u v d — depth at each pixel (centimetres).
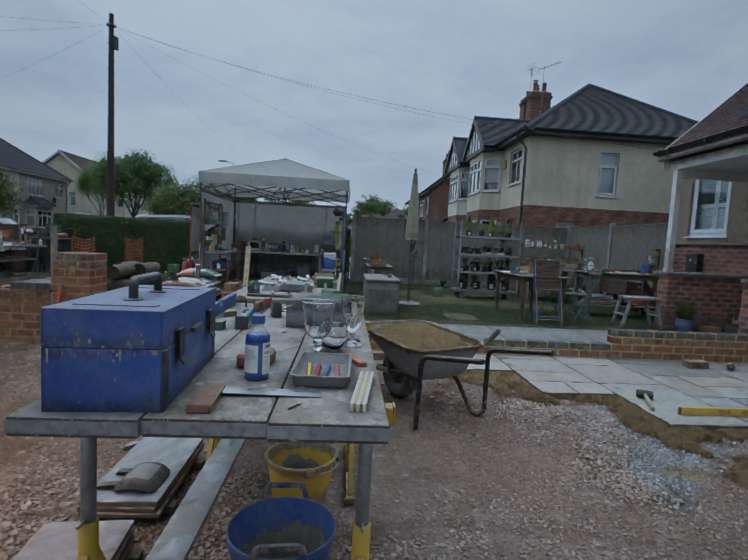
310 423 86.7
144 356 86.5
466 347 299.8
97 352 85.5
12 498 194.1
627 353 489.2
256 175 955.9
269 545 129.8
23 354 407.6
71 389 85.6
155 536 174.5
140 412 87.4
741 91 884.8
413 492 215.1
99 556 110.4
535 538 185.8
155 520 184.2
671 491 228.7
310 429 86.6
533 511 204.0
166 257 1273.7
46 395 85.1
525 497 216.1
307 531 161.0
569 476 238.7
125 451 239.6
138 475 186.5
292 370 109.6
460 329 643.3
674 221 718.4
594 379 404.1
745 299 578.7
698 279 722.6
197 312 110.3
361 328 183.3
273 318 195.4
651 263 914.3
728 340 495.4
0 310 444.5
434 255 1315.1
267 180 957.3
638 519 202.3
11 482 206.1
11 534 171.0
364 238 1298.2
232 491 208.1
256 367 109.4
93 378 85.8
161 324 86.5
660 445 284.2
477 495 215.6
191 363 106.9
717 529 198.6
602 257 1149.3
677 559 177.1
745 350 497.6
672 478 242.7
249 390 100.8
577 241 1277.0
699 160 668.9
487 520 196.1
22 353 411.3
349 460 209.1
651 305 895.3
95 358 85.6
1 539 168.3
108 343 85.6
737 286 727.9
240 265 1259.6
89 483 104.8
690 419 316.2
